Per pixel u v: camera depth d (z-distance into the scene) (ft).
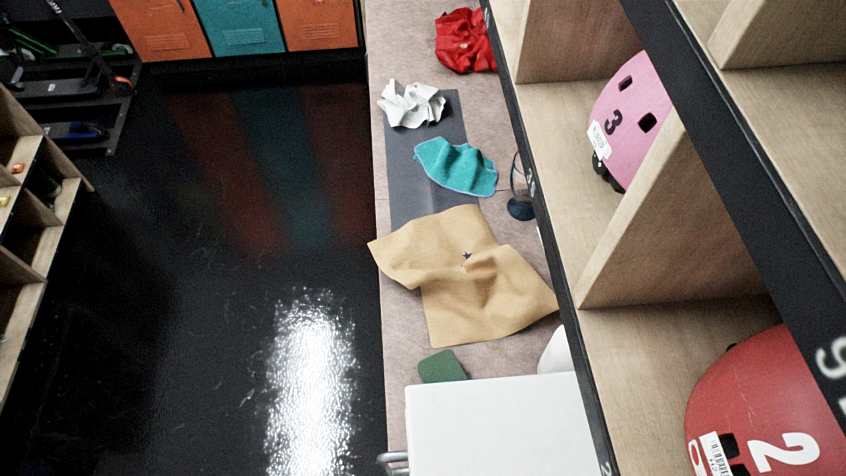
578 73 1.952
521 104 1.918
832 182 0.638
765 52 0.730
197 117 8.225
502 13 2.226
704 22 0.817
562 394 1.478
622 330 1.425
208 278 6.615
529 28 1.768
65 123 7.877
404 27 4.614
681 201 1.035
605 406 1.314
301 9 7.857
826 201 0.622
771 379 1.042
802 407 0.973
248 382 5.864
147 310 6.388
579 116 1.877
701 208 1.062
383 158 3.771
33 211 6.425
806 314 0.604
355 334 6.151
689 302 1.465
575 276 1.520
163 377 5.918
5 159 6.244
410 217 3.472
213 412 5.689
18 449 5.531
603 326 1.433
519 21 2.193
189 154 7.794
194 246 6.887
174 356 6.053
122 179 7.558
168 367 5.982
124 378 5.923
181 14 7.771
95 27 9.436
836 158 0.659
